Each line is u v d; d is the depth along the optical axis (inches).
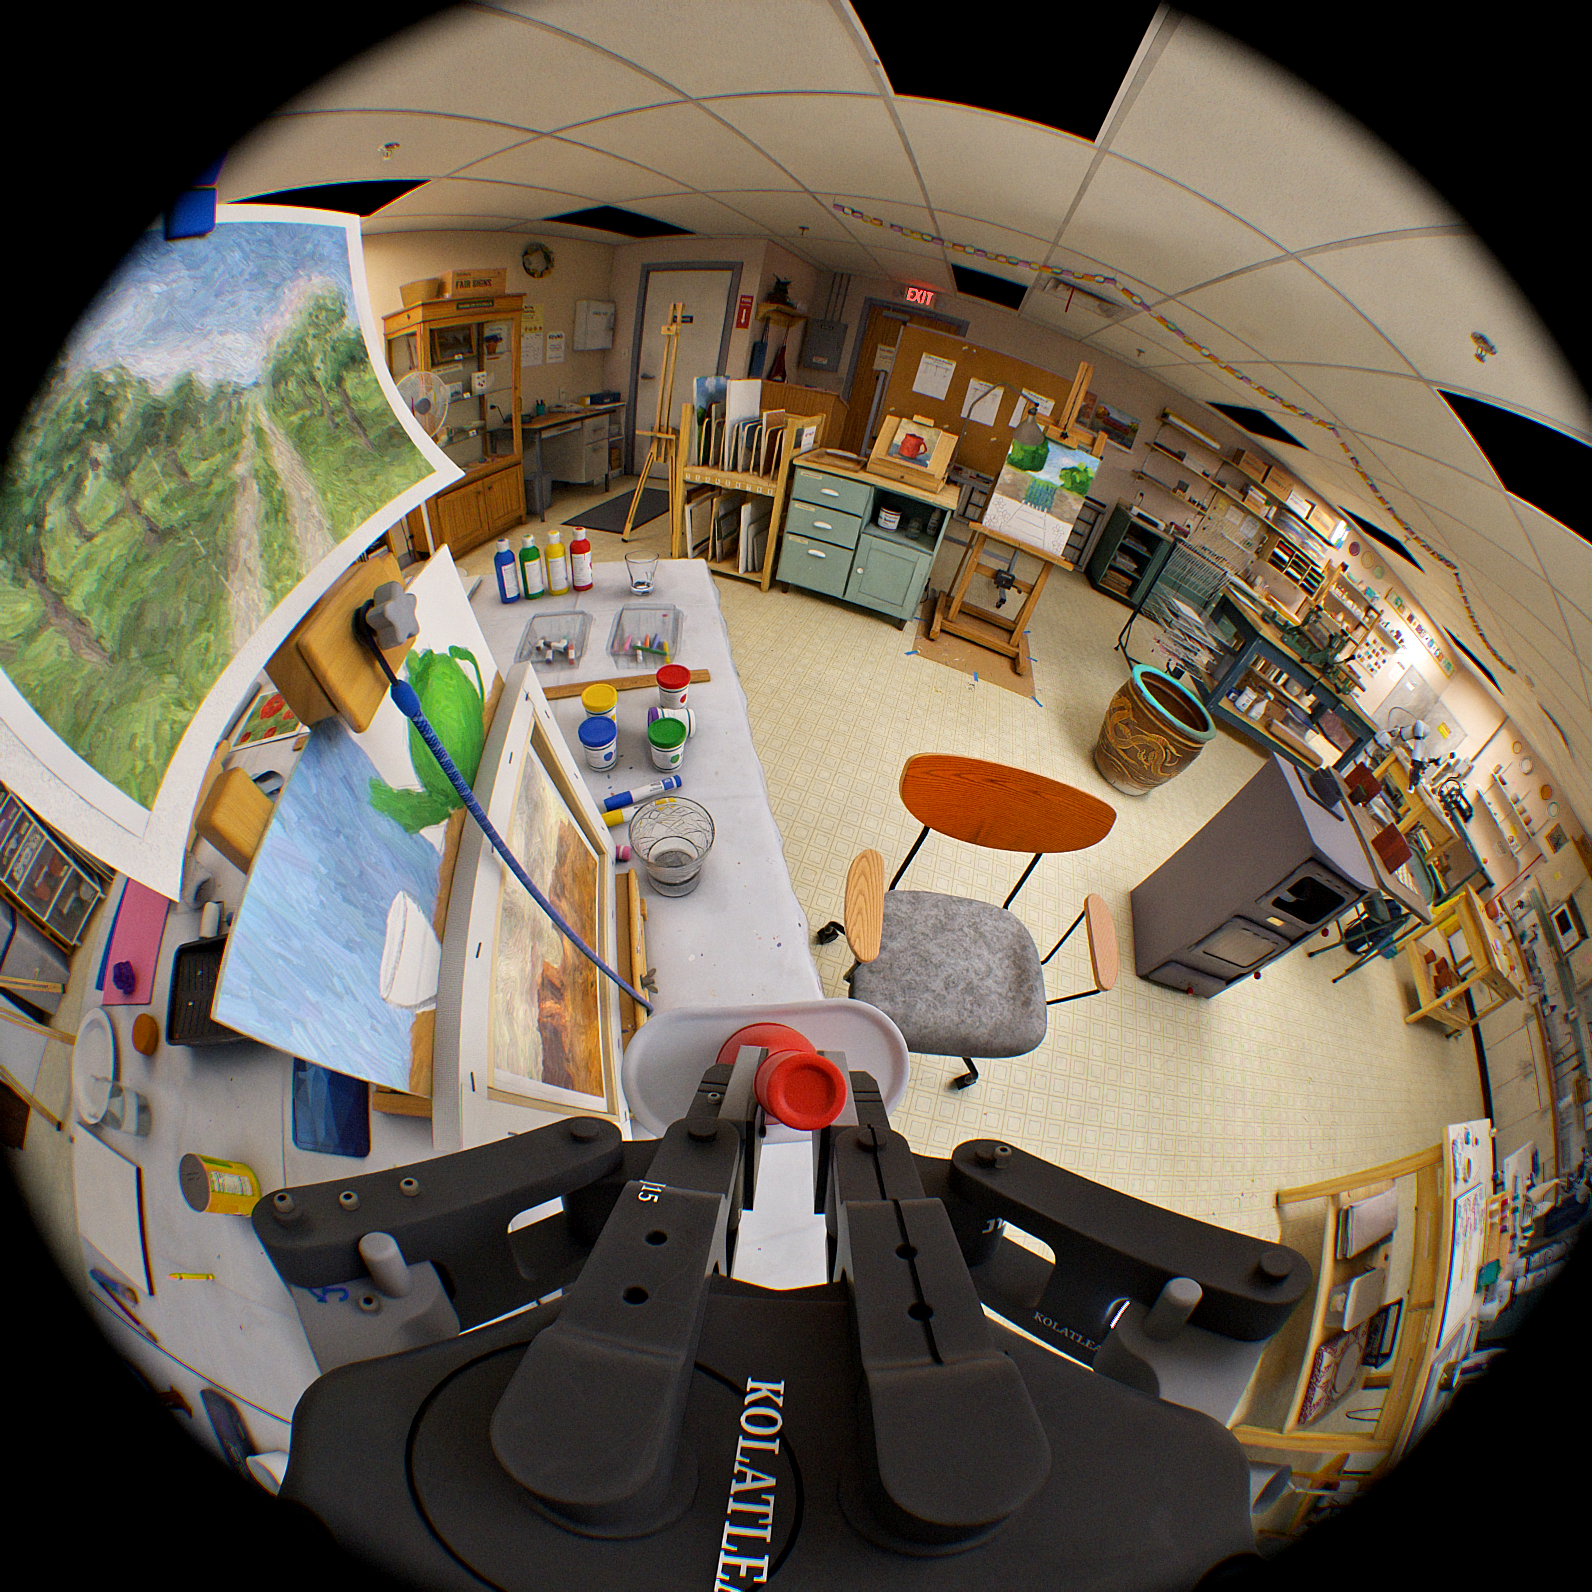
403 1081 5.99
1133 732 75.93
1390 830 46.84
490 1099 7.74
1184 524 146.55
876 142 24.23
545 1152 2.19
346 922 5.69
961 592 101.60
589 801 19.67
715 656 39.74
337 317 3.13
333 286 2.54
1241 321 34.14
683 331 109.40
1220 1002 59.42
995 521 88.27
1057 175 21.07
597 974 17.64
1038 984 37.99
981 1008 35.34
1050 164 19.17
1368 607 121.93
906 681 92.69
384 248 29.98
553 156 22.44
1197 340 54.25
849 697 85.99
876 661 95.07
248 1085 12.23
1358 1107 46.63
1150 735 73.17
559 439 114.63
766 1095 2.54
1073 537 168.43
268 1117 11.89
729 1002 22.99
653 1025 6.33
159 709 2.01
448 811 9.69
